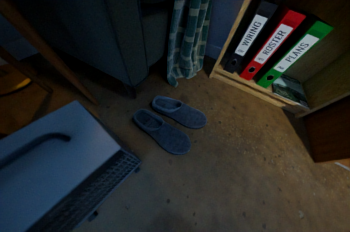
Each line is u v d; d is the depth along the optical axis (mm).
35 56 568
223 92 633
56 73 524
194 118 439
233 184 374
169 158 391
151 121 445
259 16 392
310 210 359
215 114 534
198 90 610
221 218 317
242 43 480
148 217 295
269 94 586
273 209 348
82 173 144
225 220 316
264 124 547
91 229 264
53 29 314
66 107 192
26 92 443
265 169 420
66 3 215
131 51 285
